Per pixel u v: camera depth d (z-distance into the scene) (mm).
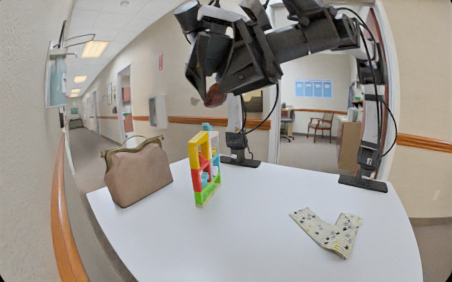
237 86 229
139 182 401
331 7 157
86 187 1732
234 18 236
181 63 1955
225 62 289
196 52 258
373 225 231
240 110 619
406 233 152
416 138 641
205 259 231
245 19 247
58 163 376
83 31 1666
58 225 132
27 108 136
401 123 744
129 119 6195
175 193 461
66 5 347
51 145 376
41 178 168
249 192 465
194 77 304
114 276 423
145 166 424
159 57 2212
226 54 287
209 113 1841
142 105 2761
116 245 230
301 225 296
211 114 1827
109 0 1184
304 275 173
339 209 327
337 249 190
